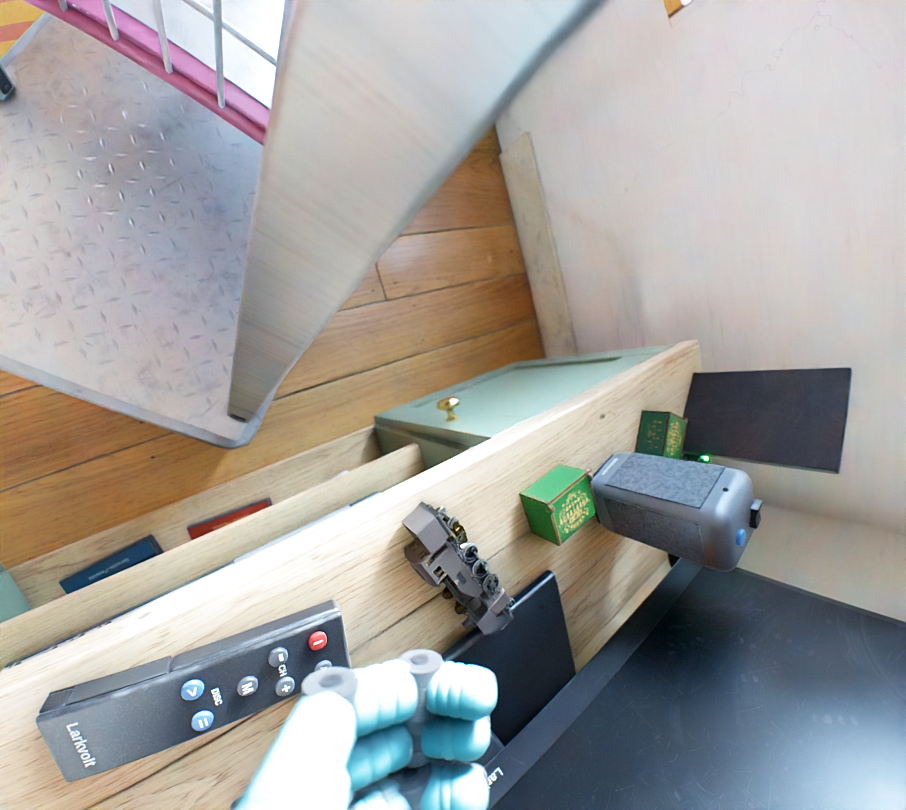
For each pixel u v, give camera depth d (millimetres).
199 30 189
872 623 262
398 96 54
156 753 197
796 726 220
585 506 340
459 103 53
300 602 242
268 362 210
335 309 129
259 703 208
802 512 638
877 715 198
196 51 190
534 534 360
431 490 293
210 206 492
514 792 244
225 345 515
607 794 225
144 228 452
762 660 276
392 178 70
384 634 277
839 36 363
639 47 587
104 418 551
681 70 551
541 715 296
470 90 51
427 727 97
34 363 400
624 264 784
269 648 210
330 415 749
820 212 477
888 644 240
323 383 740
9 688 159
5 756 154
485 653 317
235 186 506
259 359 209
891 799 142
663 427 423
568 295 945
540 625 354
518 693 344
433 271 859
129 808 187
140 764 192
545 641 360
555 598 363
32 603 440
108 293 437
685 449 492
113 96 417
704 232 627
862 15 321
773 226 536
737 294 619
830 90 405
